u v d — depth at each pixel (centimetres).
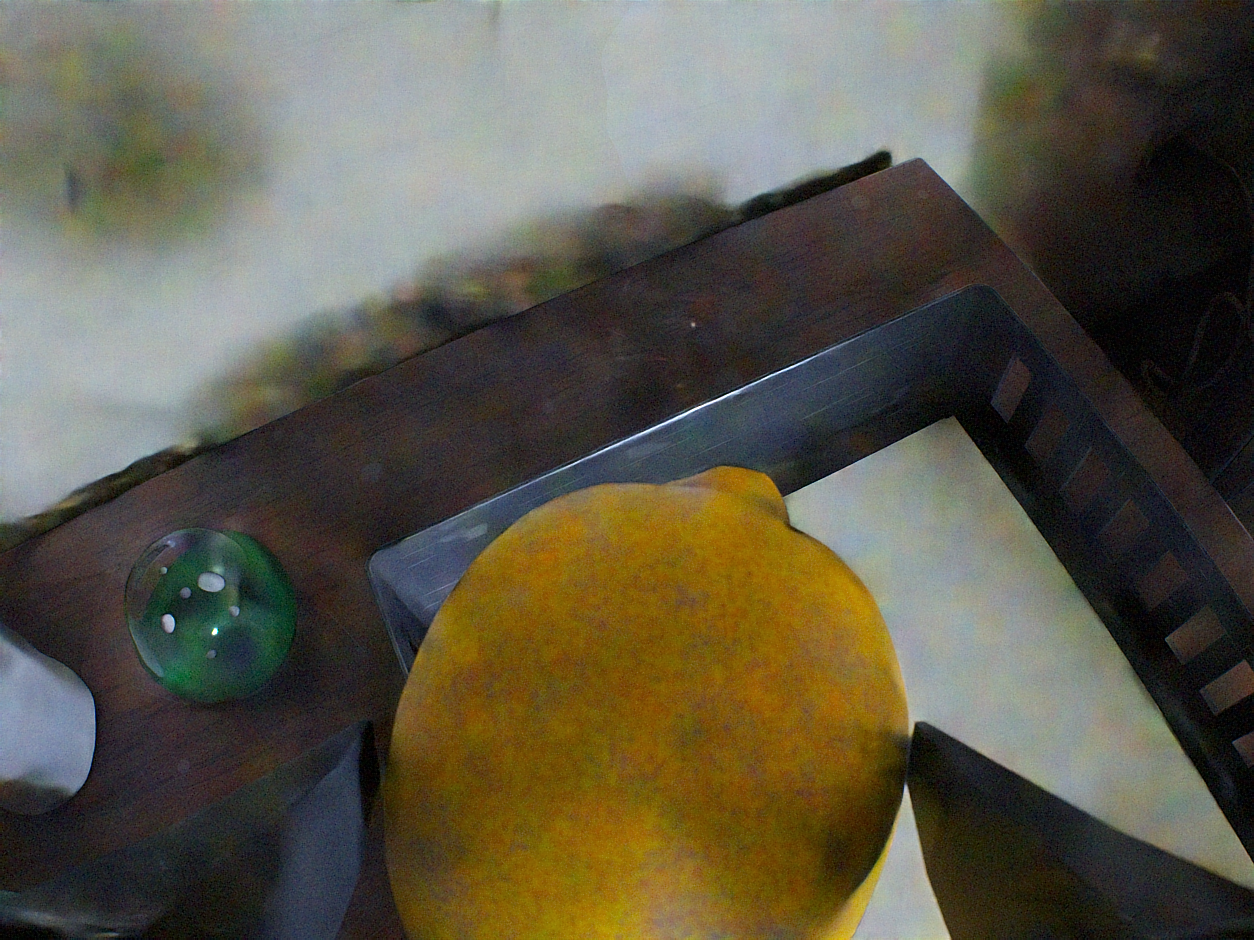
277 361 40.1
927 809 11.1
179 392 38.5
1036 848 8.3
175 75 27.0
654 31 34.8
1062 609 31.6
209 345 37.3
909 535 33.6
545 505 12.8
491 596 11.3
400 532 36.9
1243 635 25.8
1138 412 37.0
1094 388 37.8
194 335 36.5
